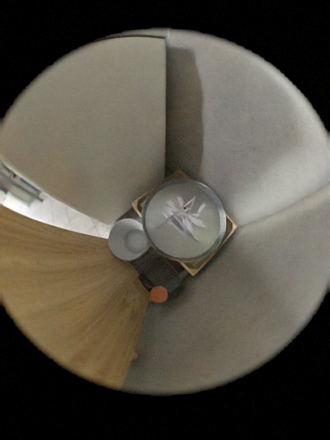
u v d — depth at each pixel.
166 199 0.493
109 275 0.310
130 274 0.460
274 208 0.240
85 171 0.260
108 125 0.200
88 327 0.089
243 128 0.183
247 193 0.323
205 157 0.389
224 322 0.108
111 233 0.475
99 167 0.289
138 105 0.197
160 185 0.488
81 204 0.339
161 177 0.621
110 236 0.468
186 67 0.113
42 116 0.059
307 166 0.072
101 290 0.217
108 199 0.441
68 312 0.084
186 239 0.434
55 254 0.158
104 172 0.319
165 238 0.437
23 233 0.090
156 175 0.567
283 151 0.123
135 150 0.337
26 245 0.087
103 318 0.138
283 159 0.135
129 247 0.614
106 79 0.086
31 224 0.123
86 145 0.202
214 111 0.208
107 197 0.427
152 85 0.154
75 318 0.085
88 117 0.146
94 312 0.135
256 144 0.184
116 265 0.413
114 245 0.486
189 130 0.344
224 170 0.354
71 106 0.095
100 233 0.644
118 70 0.077
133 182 0.479
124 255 0.486
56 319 0.051
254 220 0.358
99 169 0.295
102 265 0.320
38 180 0.148
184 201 0.488
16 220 0.079
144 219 0.456
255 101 0.093
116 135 0.242
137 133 0.282
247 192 0.320
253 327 0.054
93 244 0.366
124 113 0.197
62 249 0.192
